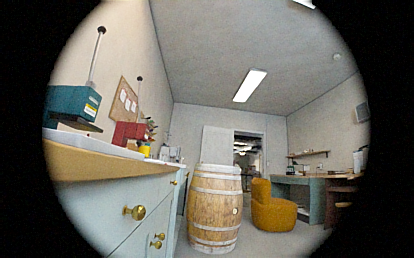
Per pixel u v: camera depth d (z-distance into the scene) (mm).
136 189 276
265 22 1704
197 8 1627
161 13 1711
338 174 2099
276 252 1397
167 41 2170
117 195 199
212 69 2739
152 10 1669
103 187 163
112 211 185
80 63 784
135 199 274
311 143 3287
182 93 3744
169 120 3975
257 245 1587
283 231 1983
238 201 1552
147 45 1801
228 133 4051
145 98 2026
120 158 175
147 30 1707
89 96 372
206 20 1780
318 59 2128
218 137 3949
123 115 1440
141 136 739
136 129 748
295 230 2054
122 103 1389
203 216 1436
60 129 703
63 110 342
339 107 2577
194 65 2676
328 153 2750
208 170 1612
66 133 135
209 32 1960
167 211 800
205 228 1402
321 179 2483
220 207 1440
